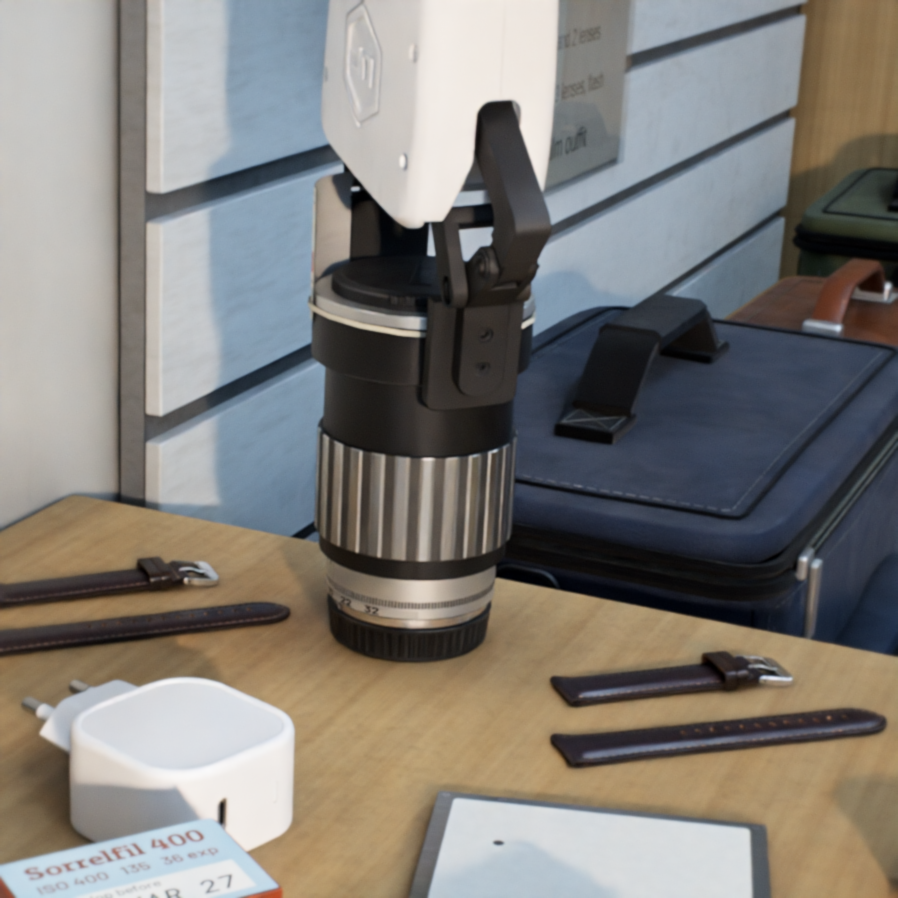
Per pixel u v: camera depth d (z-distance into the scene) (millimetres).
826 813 620
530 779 633
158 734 580
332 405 697
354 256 728
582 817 600
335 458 697
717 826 598
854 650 744
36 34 796
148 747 572
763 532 850
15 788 610
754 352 1118
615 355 979
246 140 921
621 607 774
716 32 1690
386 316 666
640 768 644
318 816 603
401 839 592
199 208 897
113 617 740
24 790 609
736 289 1873
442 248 639
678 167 1649
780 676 713
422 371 669
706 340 1082
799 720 677
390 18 618
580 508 868
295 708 674
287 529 1033
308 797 614
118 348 895
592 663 721
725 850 585
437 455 685
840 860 593
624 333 990
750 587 845
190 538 822
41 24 798
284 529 1030
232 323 938
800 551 871
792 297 1428
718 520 856
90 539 816
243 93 911
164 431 913
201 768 560
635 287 1557
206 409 948
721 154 1745
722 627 759
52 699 671
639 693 693
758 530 849
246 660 709
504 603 772
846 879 582
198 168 884
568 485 892
